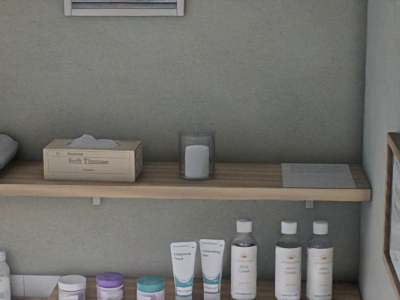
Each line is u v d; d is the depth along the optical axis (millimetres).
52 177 2390
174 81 2530
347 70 2497
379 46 2197
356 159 2543
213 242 2445
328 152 2544
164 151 2570
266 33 2490
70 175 2384
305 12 2473
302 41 2489
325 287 2420
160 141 2565
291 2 2470
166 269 2637
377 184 2202
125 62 2527
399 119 1865
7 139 2545
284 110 2528
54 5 2508
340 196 2308
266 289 2551
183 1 2474
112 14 2491
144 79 2533
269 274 2623
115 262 2642
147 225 2615
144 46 2516
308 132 2536
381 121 2144
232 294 2455
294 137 2541
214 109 2539
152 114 2551
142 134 2564
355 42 2481
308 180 2381
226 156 2563
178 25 2499
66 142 2445
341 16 2470
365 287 2424
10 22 2524
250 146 2553
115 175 2371
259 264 2619
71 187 2343
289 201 2578
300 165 2531
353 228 2582
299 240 2598
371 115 2339
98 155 2365
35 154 2593
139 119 2556
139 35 2510
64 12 2510
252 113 2535
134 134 2565
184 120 2549
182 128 2554
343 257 2601
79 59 2533
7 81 2556
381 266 2112
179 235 2615
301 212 2582
